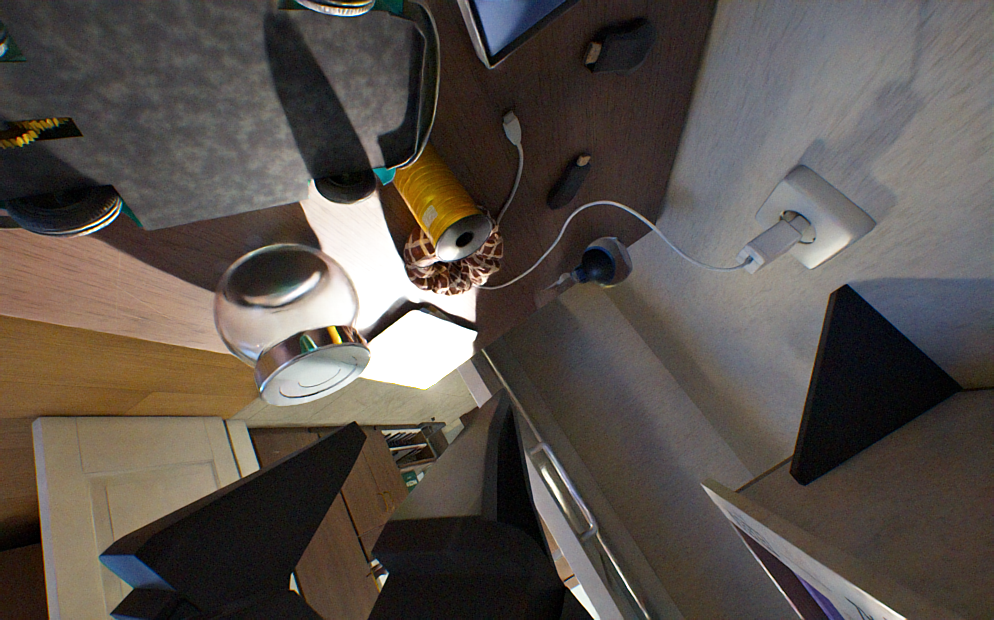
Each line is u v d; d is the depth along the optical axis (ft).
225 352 1.158
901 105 0.891
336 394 8.058
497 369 5.459
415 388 10.432
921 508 0.835
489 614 0.185
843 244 1.171
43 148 0.367
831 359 1.320
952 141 0.849
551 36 0.880
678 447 4.495
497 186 1.210
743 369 2.648
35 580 5.467
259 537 0.450
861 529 0.891
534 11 0.759
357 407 9.288
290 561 0.471
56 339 3.693
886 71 0.877
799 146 1.193
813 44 0.977
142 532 0.400
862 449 1.236
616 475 4.591
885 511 0.898
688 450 4.460
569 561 2.575
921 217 1.005
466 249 0.867
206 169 0.459
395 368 1.939
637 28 0.956
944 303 1.093
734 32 1.150
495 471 0.290
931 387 1.230
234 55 0.387
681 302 2.903
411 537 0.222
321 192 0.562
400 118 0.540
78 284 0.762
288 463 0.491
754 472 4.077
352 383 8.041
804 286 1.572
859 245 1.222
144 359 4.483
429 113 0.580
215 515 0.421
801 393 2.140
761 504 1.323
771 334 2.034
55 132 0.377
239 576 0.427
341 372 0.962
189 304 0.945
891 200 1.046
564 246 1.840
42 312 0.769
